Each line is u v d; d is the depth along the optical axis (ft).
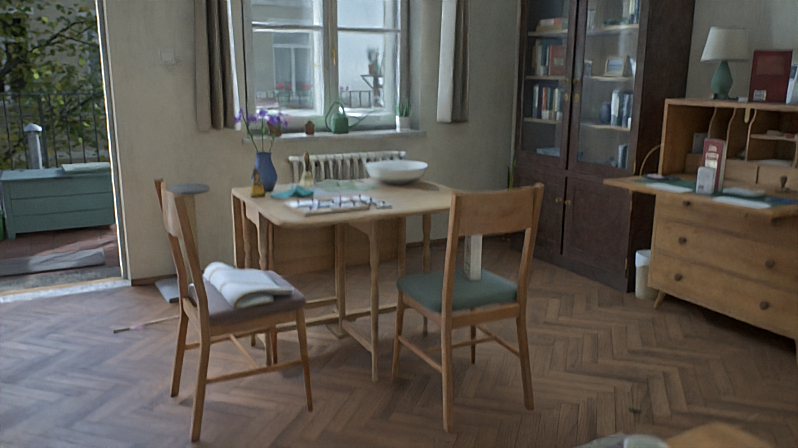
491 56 15.664
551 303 11.911
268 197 8.899
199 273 7.106
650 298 12.067
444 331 7.572
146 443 7.358
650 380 8.946
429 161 15.435
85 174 16.548
